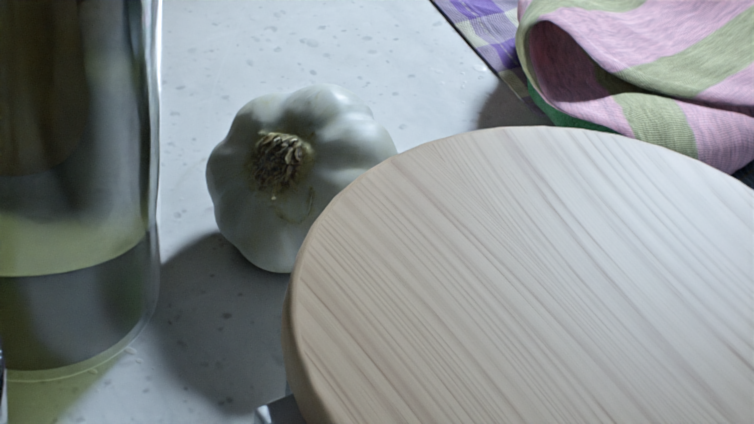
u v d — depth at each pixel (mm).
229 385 384
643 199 324
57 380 380
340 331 290
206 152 443
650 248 314
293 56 477
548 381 286
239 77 467
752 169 452
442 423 277
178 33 480
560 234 314
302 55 478
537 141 334
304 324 291
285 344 292
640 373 290
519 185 323
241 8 491
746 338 298
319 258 303
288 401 286
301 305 294
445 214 315
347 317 293
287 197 393
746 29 471
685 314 301
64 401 375
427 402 280
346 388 281
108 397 377
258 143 401
